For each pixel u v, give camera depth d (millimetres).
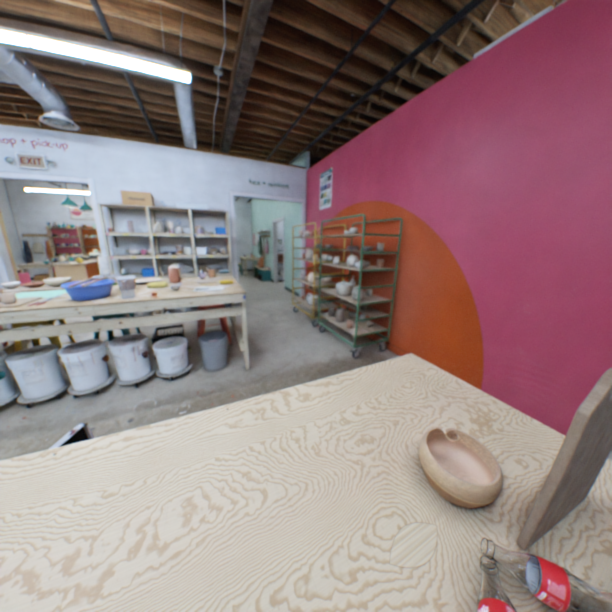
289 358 2701
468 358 2016
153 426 575
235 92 2741
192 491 423
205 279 2795
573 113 1263
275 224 7320
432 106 2091
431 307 2328
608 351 1233
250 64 2286
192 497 412
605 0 1057
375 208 2955
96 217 3441
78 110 3254
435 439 504
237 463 483
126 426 1639
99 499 399
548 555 321
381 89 2988
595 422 274
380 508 399
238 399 1972
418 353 2529
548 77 1340
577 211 1305
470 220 1897
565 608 243
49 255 7700
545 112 1380
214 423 592
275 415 625
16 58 1827
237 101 2924
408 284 2577
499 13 1857
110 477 441
